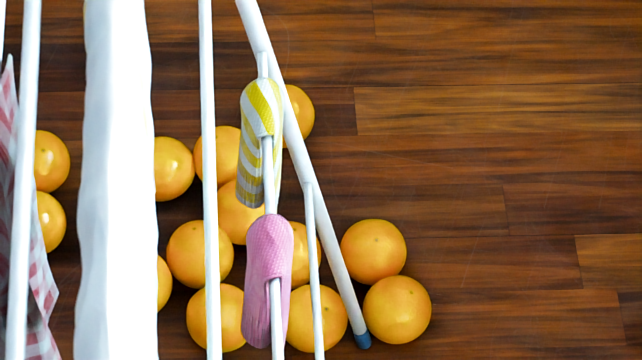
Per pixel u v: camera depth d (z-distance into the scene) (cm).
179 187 177.6
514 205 184.3
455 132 189.7
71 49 193.2
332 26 197.7
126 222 67.4
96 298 64.3
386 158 186.9
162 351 171.0
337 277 157.5
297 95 181.7
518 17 200.3
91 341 63.6
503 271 179.2
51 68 191.4
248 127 120.8
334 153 186.9
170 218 180.5
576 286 178.7
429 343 173.5
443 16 199.7
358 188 184.3
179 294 175.0
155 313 95.8
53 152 175.7
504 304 176.8
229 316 165.2
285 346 172.2
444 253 180.1
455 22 199.3
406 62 195.2
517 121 191.1
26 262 65.7
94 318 63.9
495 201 184.5
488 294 177.4
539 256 180.6
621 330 175.8
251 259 114.5
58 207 173.1
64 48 193.3
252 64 193.6
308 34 196.8
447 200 184.1
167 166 176.0
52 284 119.0
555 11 201.3
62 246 177.6
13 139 95.5
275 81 127.5
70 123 187.1
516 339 174.4
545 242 181.7
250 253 114.6
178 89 190.8
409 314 167.1
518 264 179.8
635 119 192.4
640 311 177.3
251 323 117.0
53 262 176.3
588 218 183.9
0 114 94.2
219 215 173.8
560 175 187.1
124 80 71.2
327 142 187.7
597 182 186.8
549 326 175.6
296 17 198.2
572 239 182.1
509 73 195.2
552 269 179.7
